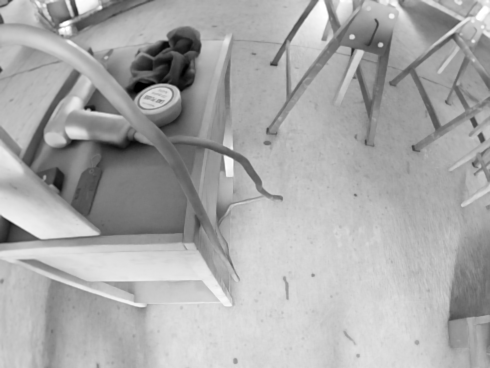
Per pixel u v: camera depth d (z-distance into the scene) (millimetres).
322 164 1007
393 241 1001
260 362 772
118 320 683
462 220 1142
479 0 290
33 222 160
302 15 829
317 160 1007
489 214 1220
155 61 280
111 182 254
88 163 250
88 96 248
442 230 1088
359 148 1082
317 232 926
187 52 295
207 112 286
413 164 1146
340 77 1200
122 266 333
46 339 585
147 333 701
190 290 677
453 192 1175
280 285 847
